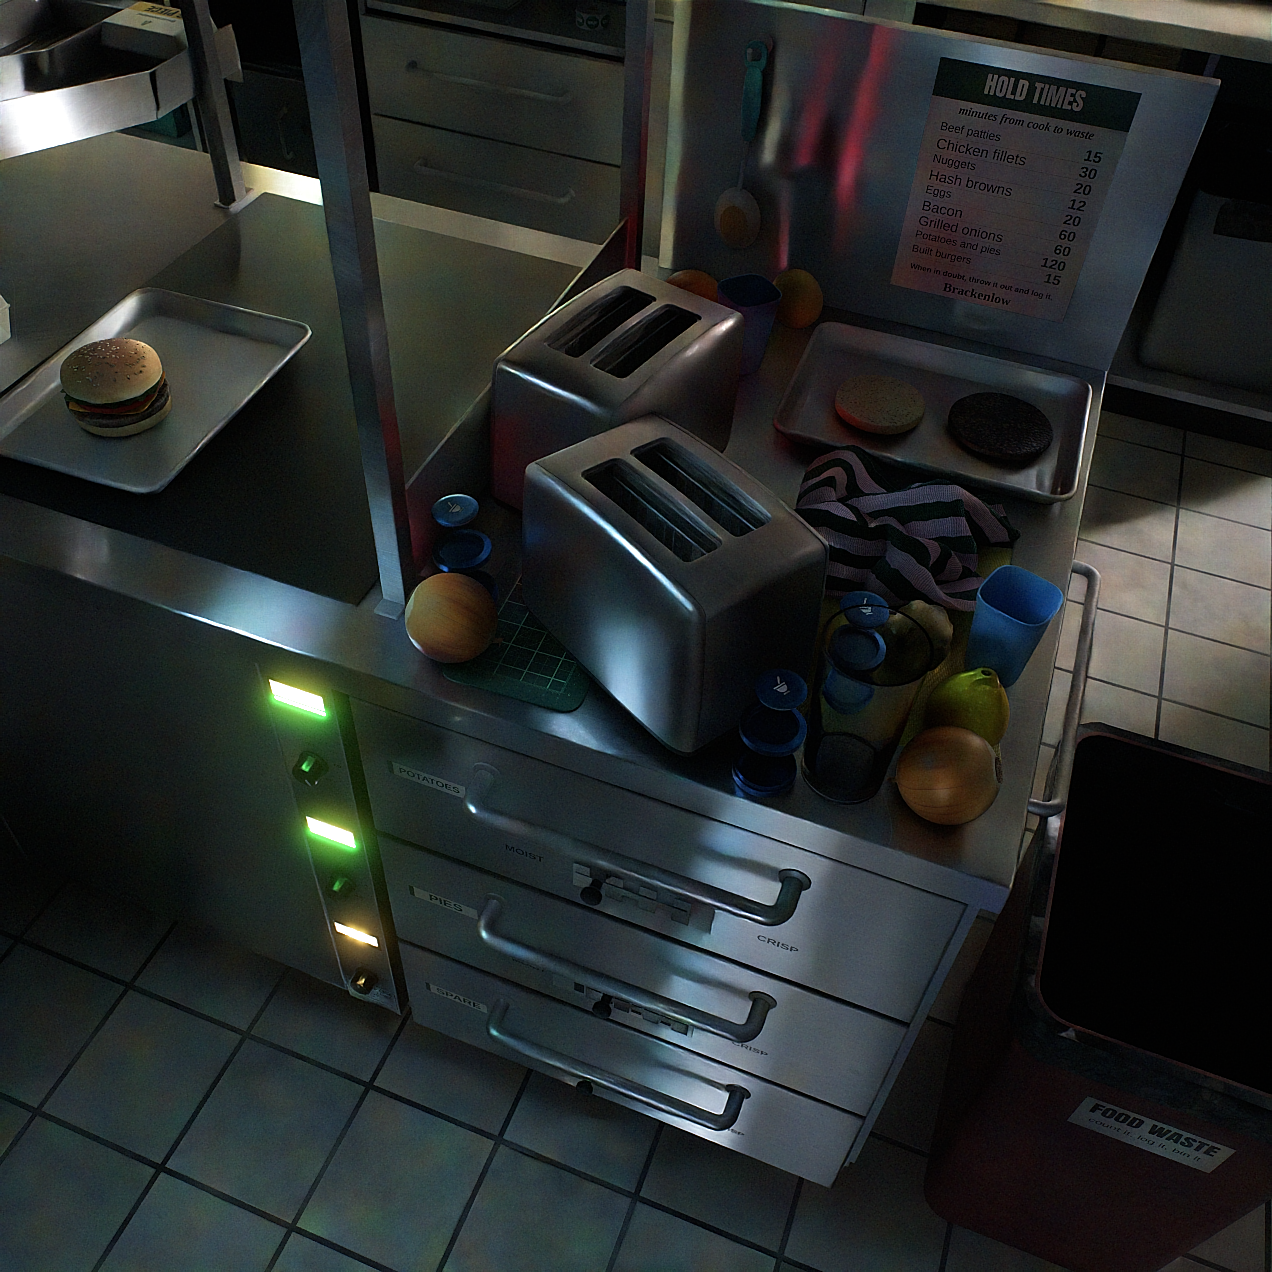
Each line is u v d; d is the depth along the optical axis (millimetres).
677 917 1164
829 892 1047
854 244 1449
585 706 1045
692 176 1465
